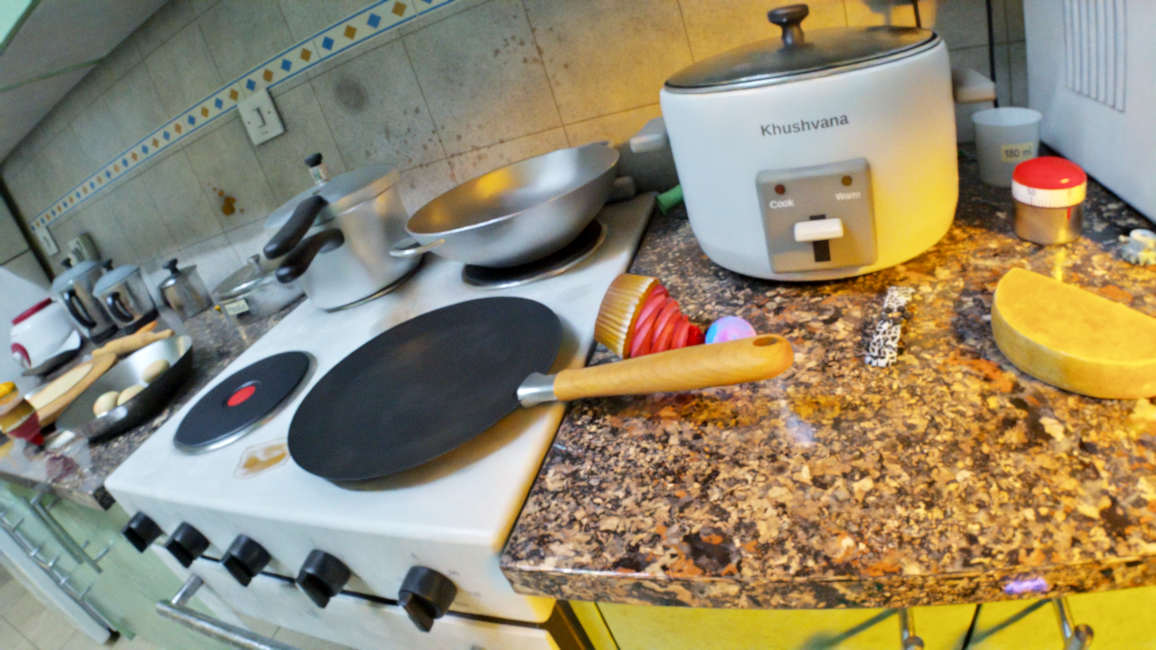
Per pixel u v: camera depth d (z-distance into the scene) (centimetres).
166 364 77.2
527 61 76.1
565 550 30.7
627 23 69.6
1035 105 52.7
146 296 119.6
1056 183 36.8
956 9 56.3
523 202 79.2
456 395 45.4
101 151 110.8
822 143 37.4
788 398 35.6
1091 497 21.5
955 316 36.6
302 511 39.9
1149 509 19.5
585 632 43.5
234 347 80.2
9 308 133.2
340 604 45.1
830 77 35.3
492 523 33.6
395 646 46.8
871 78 34.8
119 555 80.1
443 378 48.5
